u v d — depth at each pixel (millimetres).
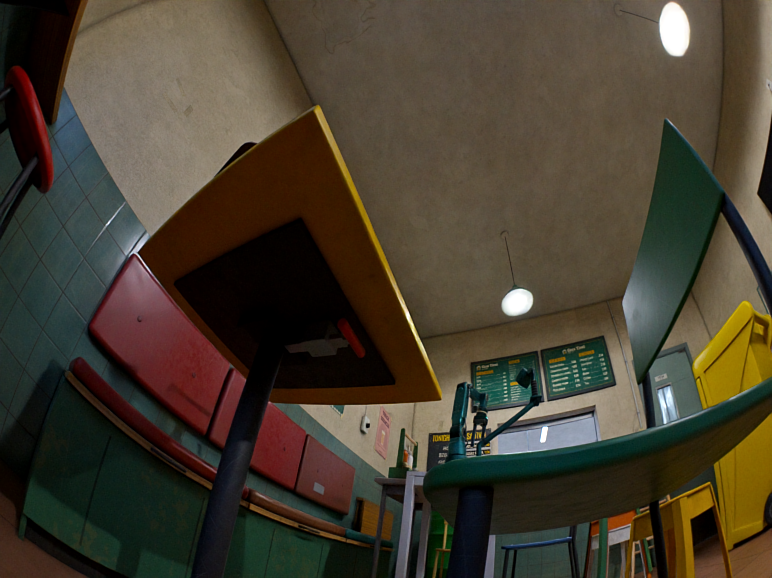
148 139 967
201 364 1135
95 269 724
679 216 270
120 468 453
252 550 776
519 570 2105
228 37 1447
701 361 1196
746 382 718
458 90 2169
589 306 3396
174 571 492
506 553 1052
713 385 1037
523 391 3226
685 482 201
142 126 928
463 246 3227
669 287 312
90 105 643
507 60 1905
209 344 1198
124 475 458
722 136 1312
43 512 201
